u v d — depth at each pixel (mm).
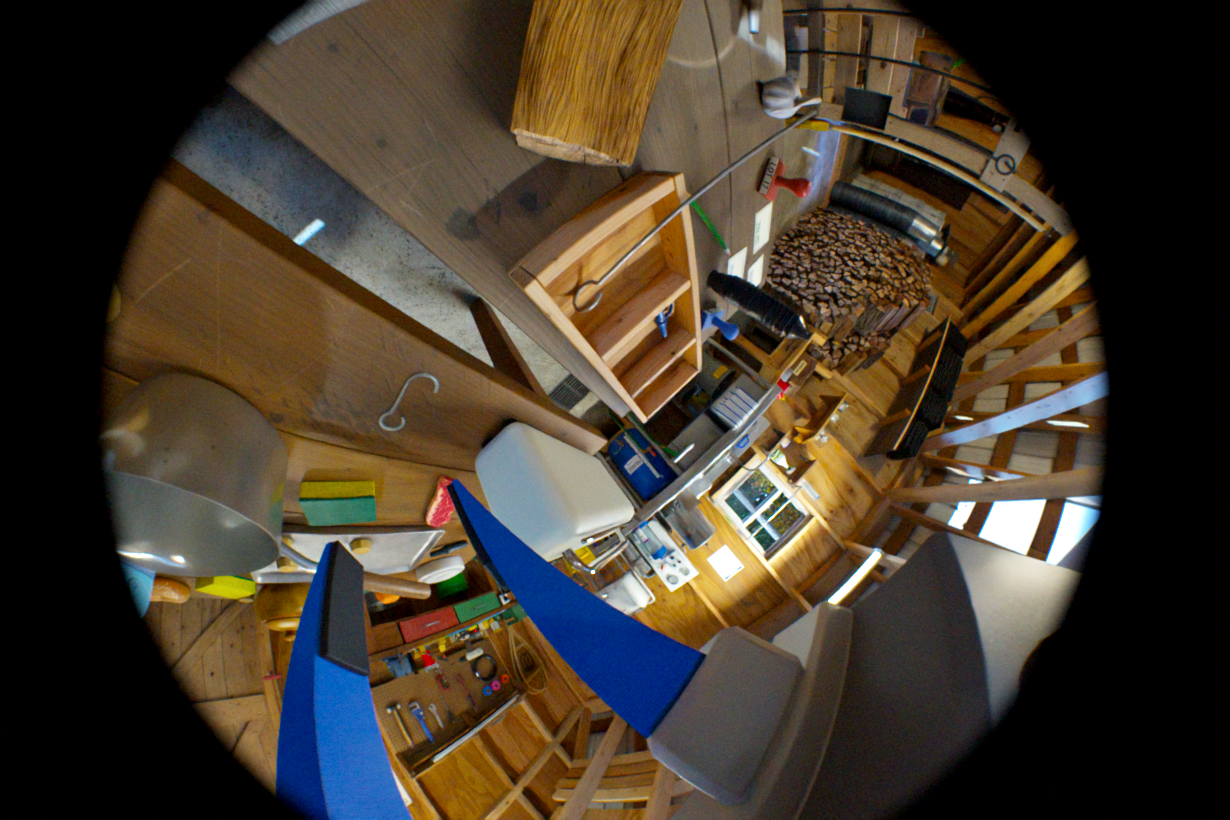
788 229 1522
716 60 70
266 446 66
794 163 913
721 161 170
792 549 1464
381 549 250
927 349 1106
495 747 701
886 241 1059
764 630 1271
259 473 55
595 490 275
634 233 194
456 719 729
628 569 1853
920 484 988
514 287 180
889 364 1390
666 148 140
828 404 1585
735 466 1776
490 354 566
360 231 352
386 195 75
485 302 743
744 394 1367
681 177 131
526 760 701
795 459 1695
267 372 64
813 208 1469
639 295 253
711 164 170
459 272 143
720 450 1380
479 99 61
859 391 1490
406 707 586
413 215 95
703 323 383
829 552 1301
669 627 1629
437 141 70
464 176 96
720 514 1835
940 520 666
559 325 183
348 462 146
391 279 504
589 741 1091
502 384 219
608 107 76
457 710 798
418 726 521
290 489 108
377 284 483
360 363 113
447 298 672
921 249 895
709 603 1527
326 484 135
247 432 52
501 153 96
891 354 1431
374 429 150
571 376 1388
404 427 171
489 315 647
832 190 1345
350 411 126
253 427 57
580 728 1191
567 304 217
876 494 1231
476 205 115
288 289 55
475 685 1075
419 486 230
